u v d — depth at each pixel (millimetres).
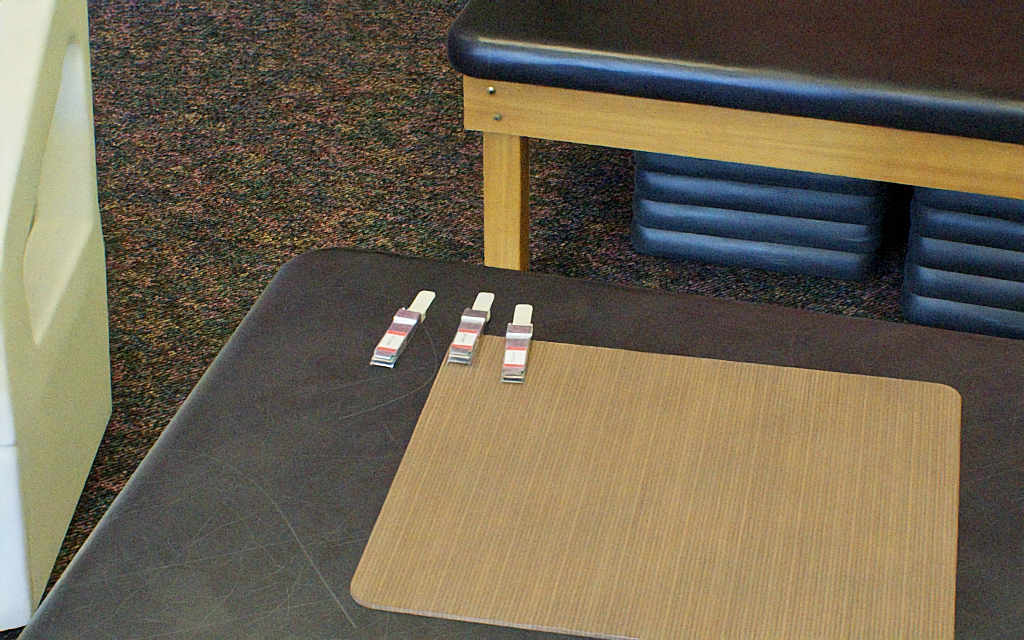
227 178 3514
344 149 3603
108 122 3699
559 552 1434
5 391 2294
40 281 2520
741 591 1397
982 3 2932
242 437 1559
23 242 2347
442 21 4068
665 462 1524
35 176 2392
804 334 1682
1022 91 2687
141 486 1511
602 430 1559
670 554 1432
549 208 3420
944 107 2692
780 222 3191
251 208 3424
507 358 1627
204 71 3878
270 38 4004
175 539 1453
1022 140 2686
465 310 1688
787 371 1626
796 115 2758
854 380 1615
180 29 4045
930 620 1370
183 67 3894
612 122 2869
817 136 2796
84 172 2629
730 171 3162
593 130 2884
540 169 3537
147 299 3179
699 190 3192
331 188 3481
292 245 3319
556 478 1507
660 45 2802
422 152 3592
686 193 3200
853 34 2835
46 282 2518
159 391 2964
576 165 3549
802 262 3215
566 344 1660
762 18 2880
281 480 1512
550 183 3494
